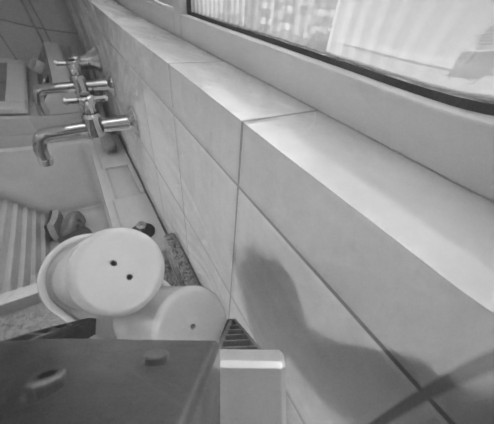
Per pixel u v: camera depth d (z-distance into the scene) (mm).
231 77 244
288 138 155
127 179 763
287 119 177
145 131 481
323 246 133
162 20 422
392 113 146
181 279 443
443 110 126
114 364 69
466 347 86
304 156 140
